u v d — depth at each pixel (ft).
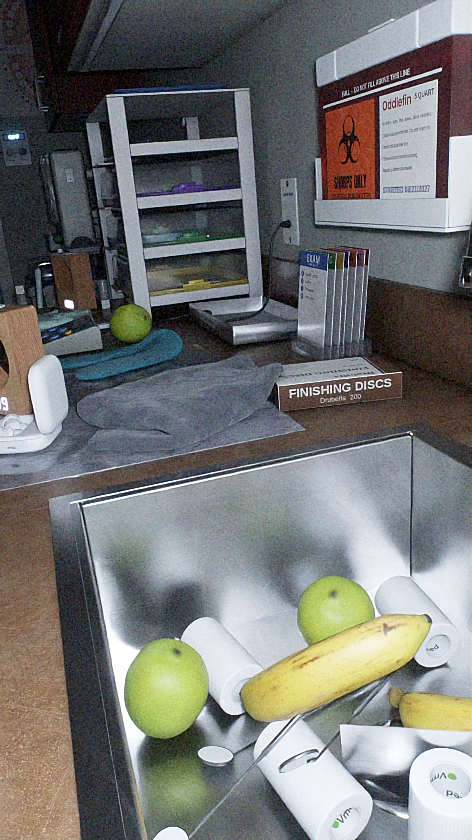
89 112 6.823
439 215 1.790
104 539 1.781
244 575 1.965
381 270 2.906
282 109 3.613
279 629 1.976
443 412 2.166
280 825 1.374
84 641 1.193
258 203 4.248
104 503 1.748
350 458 1.953
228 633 1.786
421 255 2.589
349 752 1.319
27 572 1.442
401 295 2.694
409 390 2.413
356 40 2.064
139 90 3.746
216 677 1.643
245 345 3.306
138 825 0.838
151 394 2.241
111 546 1.795
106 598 1.841
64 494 1.809
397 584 1.902
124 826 0.838
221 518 1.877
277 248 4.070
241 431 2.147
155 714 1.515
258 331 3.259
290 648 1.892
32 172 9.691
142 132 7.438
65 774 0.926
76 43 3.780
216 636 1.751
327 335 2.861
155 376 2.414
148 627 1.915
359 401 2.323
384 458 1.993
